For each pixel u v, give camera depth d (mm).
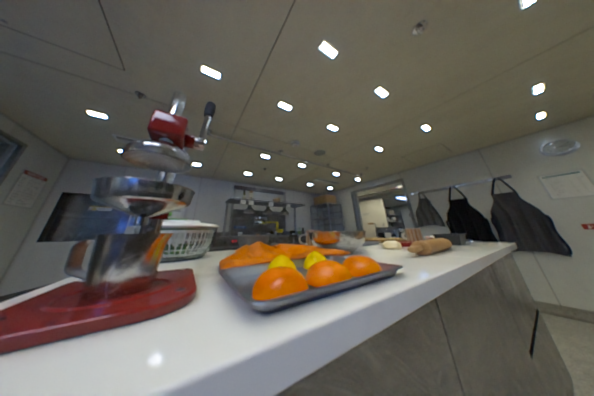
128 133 1504
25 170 1484
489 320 435
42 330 126
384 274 276
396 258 485
